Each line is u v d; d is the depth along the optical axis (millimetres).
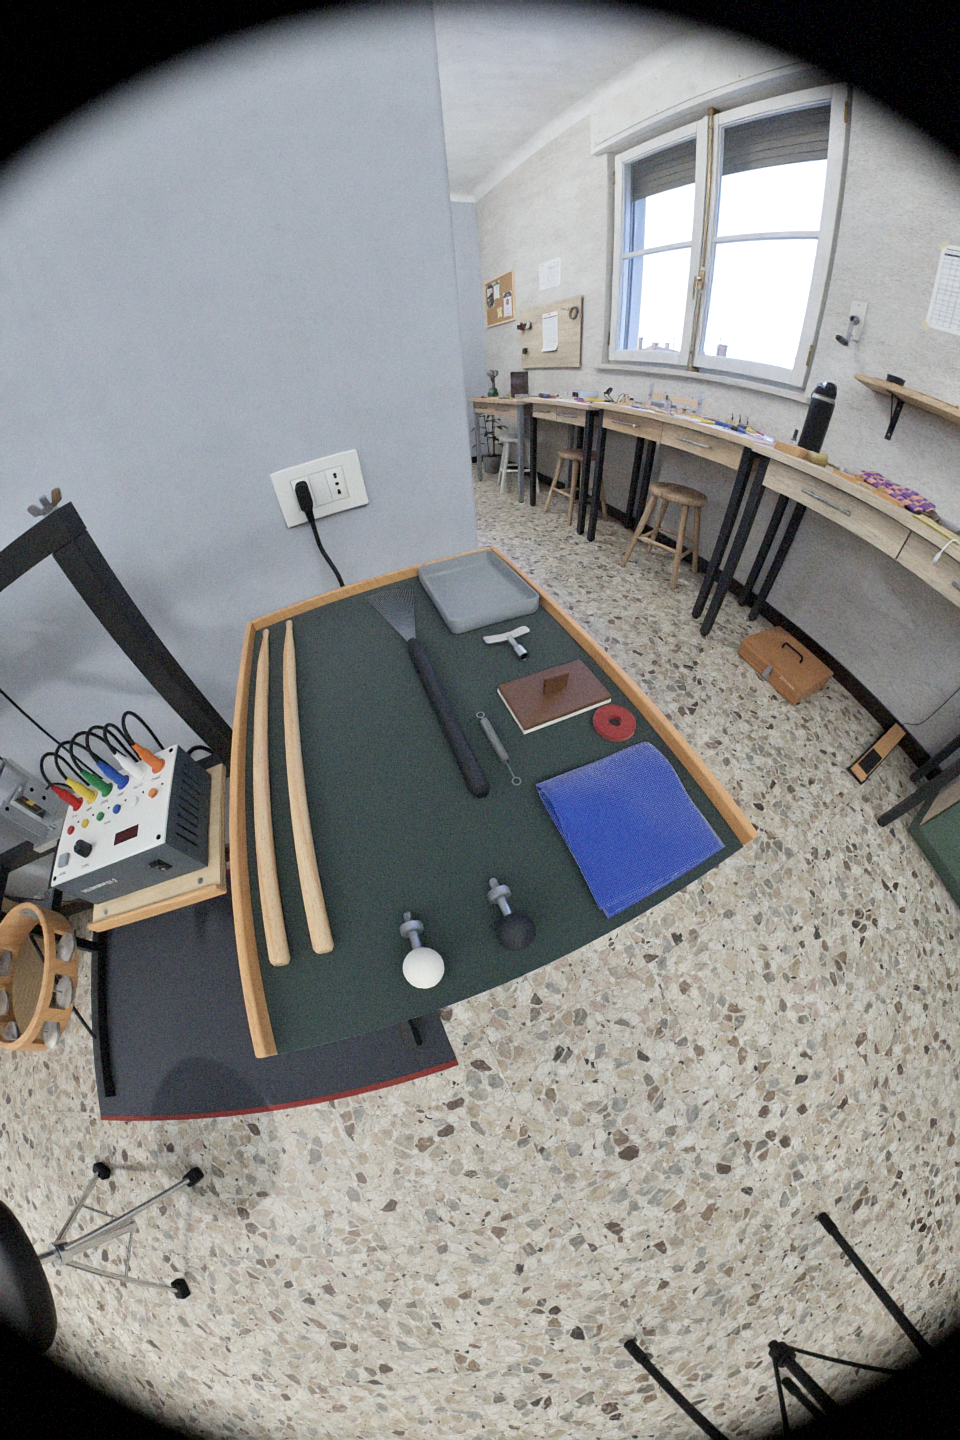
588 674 333
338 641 404
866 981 572
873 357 474
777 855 827
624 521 2075
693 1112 498
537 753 294
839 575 1040
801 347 675
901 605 834
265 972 199
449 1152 497
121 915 295
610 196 698
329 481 388
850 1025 521
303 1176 440
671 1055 585
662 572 1729
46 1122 340
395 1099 569
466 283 1904
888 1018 495
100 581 214
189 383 229
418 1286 287
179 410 245
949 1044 378
